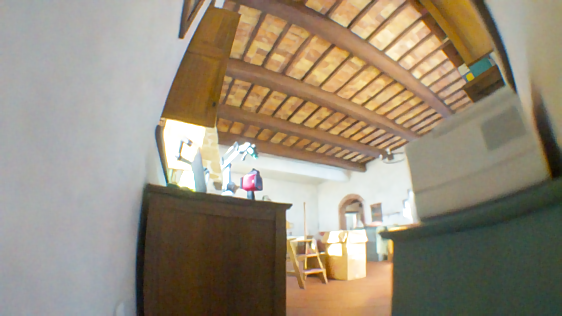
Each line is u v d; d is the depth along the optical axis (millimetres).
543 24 76
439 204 427
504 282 177
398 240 424
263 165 8406
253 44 3646
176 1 505
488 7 240
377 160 8858
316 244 6473
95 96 242
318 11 2983
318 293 1890
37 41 79
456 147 409
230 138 6782
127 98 397
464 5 564
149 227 699
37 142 117
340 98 4934
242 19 3117
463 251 276
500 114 302
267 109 5654
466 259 264
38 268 99
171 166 1711
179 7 570
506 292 165
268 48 3751
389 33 3227
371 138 7139
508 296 158
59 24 102
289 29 3343
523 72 260
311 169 9441
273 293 833
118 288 390
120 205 454
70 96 170
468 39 574
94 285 249
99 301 254
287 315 1263
